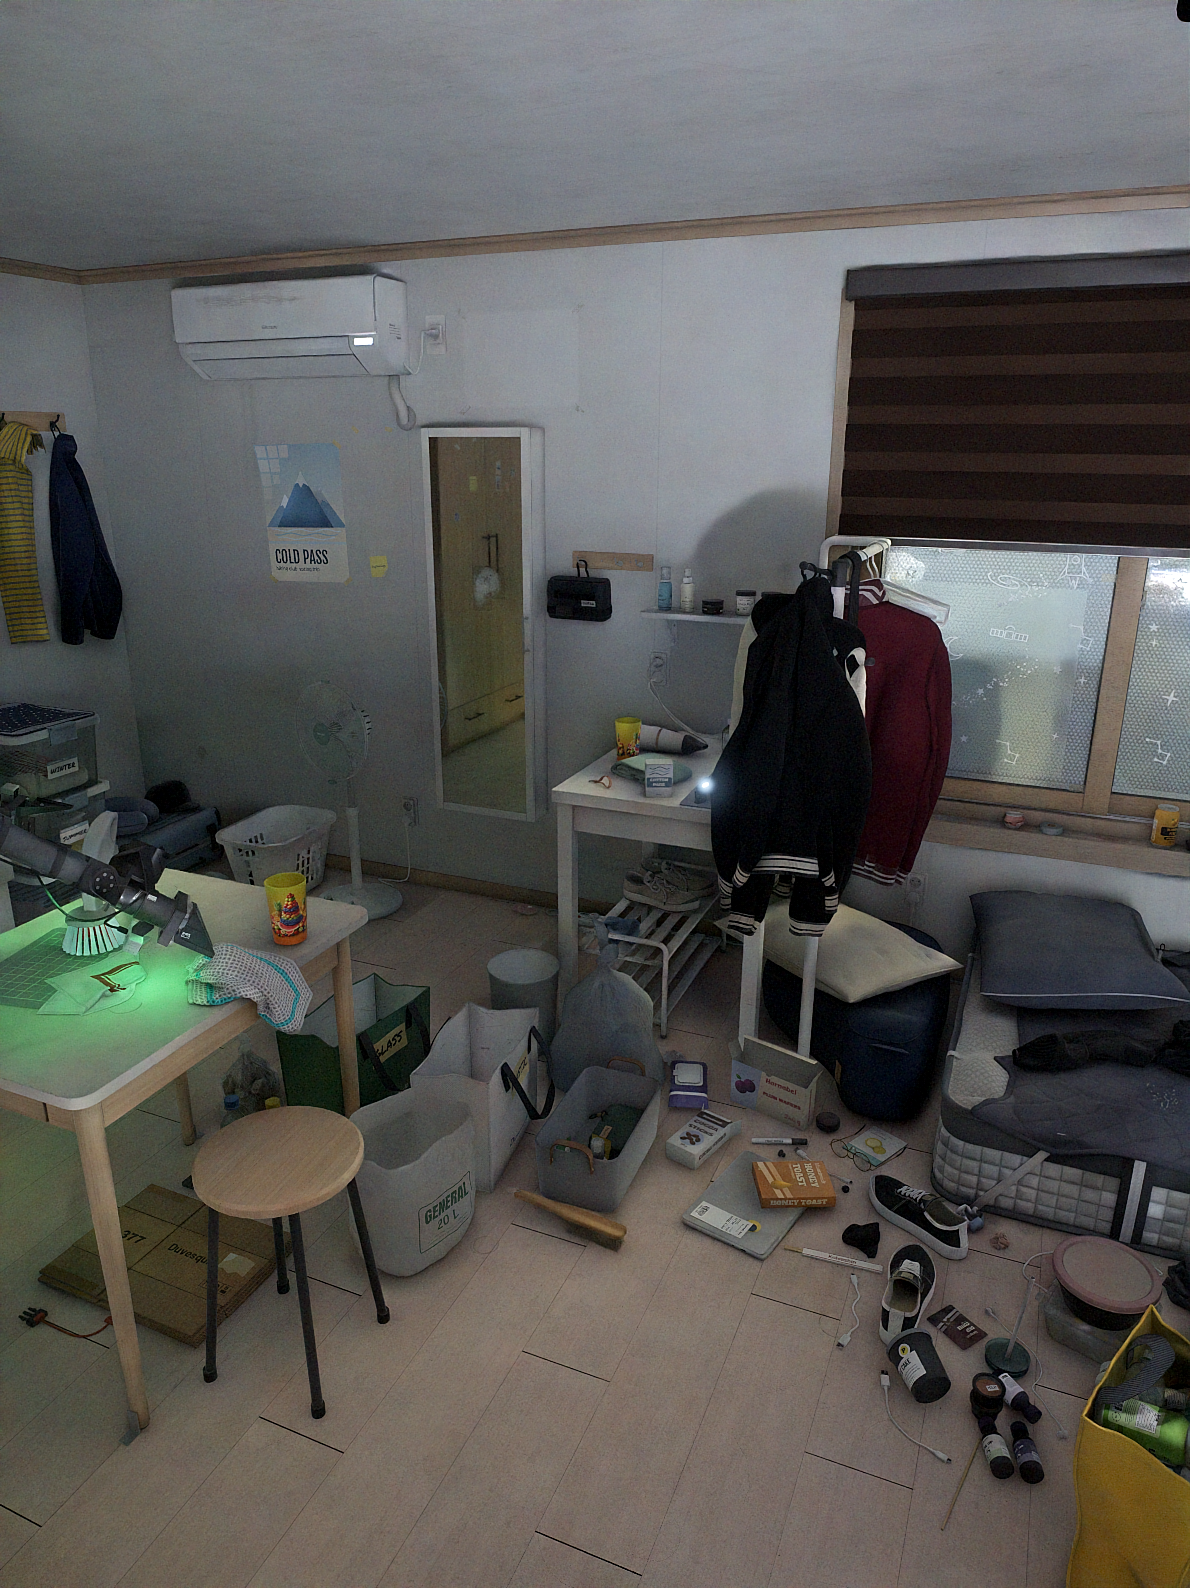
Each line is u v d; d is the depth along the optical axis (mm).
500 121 2181
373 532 3894
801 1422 1907
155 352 4044
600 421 3444
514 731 3757
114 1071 1683
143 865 1858
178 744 4572
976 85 1941
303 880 2129
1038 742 3532
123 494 4301
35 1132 2704
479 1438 1874
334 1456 1837
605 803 2931
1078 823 3275
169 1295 2146
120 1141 2672
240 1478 1795
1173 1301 2166
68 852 1760
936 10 1608
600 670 3696
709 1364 2029
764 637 2426
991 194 2774
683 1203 2466
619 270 3284
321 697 4200
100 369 4168
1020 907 3031
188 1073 2966
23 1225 2379
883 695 2765
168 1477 1795
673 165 2518
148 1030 1802
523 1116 2612
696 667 3555
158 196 2837
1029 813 3324
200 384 4005
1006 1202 2407
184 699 4485
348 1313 2145
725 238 3138
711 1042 3137
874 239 2985
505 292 3445
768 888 2539
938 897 3455
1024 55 1788
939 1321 2123
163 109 2100
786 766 2441
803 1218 2419
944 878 3429
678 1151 2598
